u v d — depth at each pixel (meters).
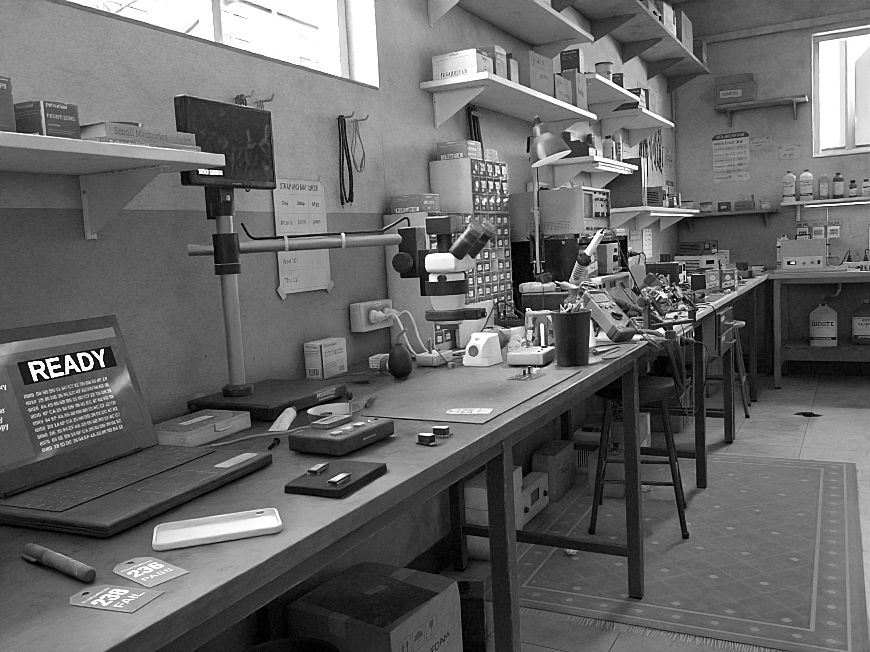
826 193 5.513
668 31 4.499
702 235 6.060
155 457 1.207
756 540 2.781
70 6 1.426
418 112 2.545
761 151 5.798
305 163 2.027
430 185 2.601
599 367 1.928
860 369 5.658
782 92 5.688
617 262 3.151
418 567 2.542
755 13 5.711
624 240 3.410
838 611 2.241
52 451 1.125
